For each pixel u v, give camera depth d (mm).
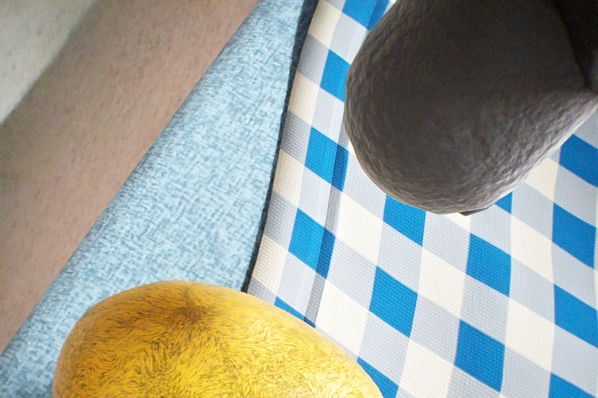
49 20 339
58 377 147
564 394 186
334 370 143
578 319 195
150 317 143
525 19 99
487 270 200
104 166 441
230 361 138
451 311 196
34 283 430
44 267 432
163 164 212
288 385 137
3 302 410
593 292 199
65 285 200
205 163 212
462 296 197
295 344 143
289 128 216
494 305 195
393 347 193
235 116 217
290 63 224
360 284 200
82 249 205
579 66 100
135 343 141
